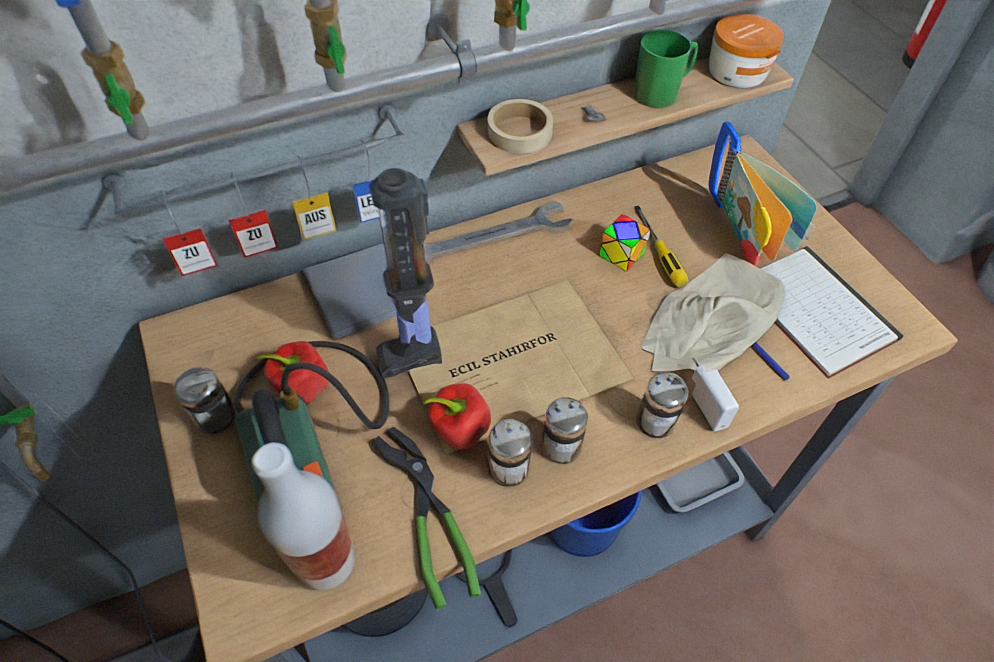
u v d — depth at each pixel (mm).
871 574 1791
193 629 1702
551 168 1271
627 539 1642
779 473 1949
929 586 1777
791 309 1143
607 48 1122
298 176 1051
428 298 1149
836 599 1752
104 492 1408
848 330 1120
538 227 1240
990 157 2135
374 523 925
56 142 864
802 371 1084
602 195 1302
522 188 1277
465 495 951
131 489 1438
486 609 1542
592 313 1139
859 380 1077
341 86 855
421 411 1025
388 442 994
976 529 1868
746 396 1055
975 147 2168
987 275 2322
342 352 1082
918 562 1812
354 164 1078
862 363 1095
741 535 1842
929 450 2003
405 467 958
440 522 928
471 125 1099
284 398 916
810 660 1667
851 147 2783
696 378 1032
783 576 1782
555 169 1277
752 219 1138
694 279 1185
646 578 1604
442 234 1233
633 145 1319
